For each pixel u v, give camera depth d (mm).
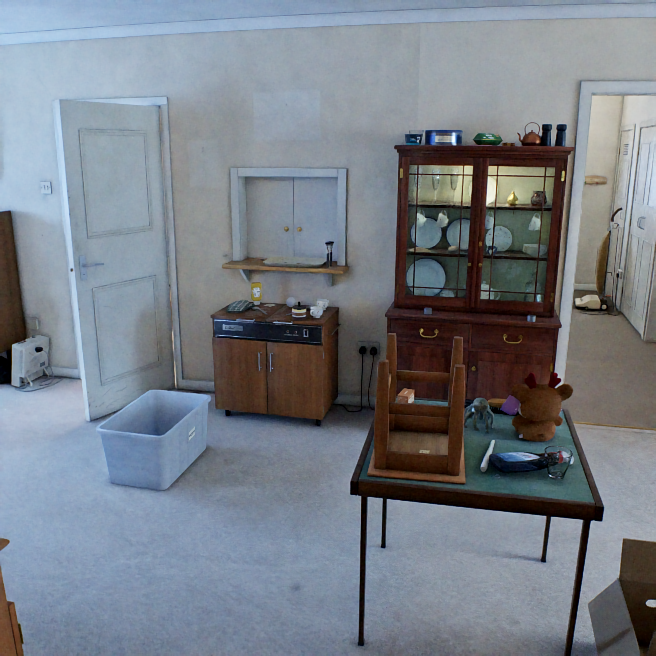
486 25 3595
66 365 4884
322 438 3875
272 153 4081
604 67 3505
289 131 4019
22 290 4808
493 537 2866
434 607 2415
